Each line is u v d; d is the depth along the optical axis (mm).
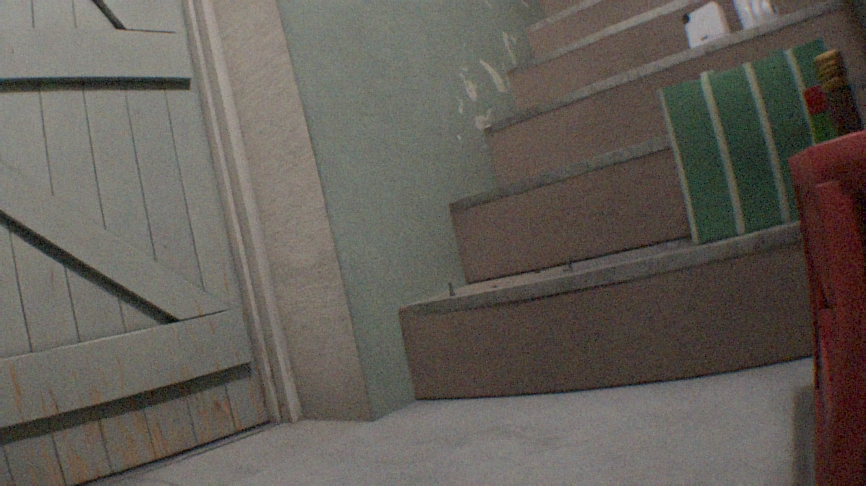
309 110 1094
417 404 1088
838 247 171
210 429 1138
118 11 1164
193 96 1266
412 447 830
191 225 1204
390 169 1205
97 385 998
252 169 1228
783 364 562
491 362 975
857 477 152
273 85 1144
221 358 1160
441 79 1400
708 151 661
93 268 1041
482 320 982
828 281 192
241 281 1235
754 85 586
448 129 1369
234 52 1227
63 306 1011
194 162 1236
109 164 1117
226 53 1249
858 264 161
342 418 1107
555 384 878
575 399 812
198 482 890
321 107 1116
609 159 986
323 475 802
